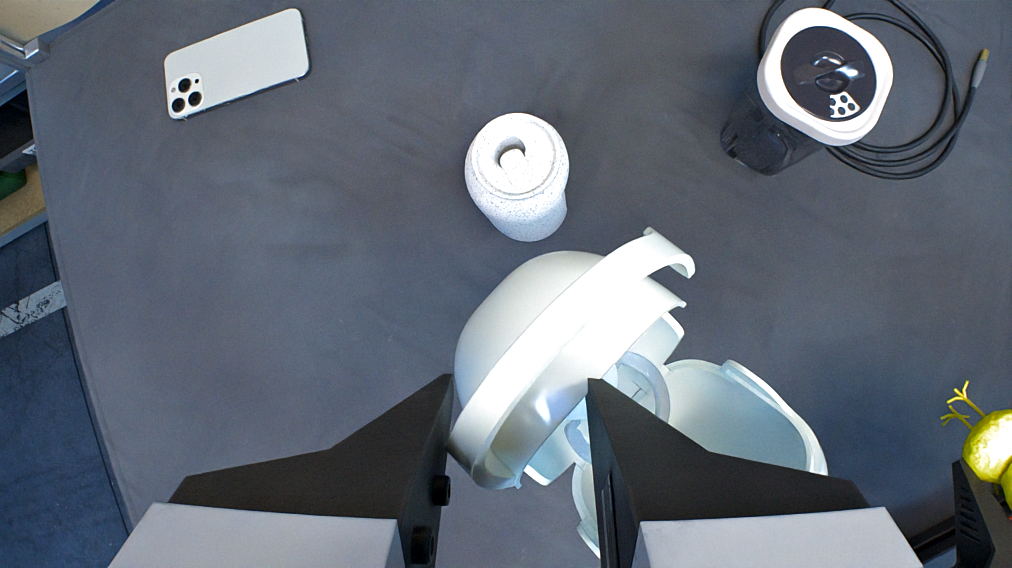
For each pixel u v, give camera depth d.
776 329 0.411
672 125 0.427
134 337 0.461
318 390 0.442
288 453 0.441
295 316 0.447
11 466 1.290
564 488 0.420
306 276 0.448
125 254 0.466
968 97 0.398
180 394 0.453
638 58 0.432
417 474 0.086
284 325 0.447
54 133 0.483
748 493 0.077
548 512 0.420
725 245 0.418
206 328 0.454
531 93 0.439
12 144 0.967
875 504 0.395
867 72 0.294
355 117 0.452
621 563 0.082
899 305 0.402
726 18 0.427
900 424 0.397
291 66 0.452
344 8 0.459
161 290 0.460
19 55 0.466
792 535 0.067
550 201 0.332
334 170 0.451
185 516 0.070
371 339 0.440
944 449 0.392
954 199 0.402
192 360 0.454
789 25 0.299
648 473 0.084
